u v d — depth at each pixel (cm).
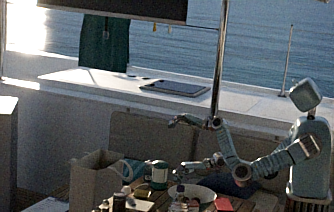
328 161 258.7
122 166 352.9
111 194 346.2
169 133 401.4
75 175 325.6
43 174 460.4
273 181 377.6
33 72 553.2
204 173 396.5
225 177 359.4
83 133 436.9
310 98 255.1
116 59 417.9
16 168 439.2
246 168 249.1
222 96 449.2
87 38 426.2
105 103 423.7
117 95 435.6
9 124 385.8
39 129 452.7
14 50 557.1
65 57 541.6
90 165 347.0
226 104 422.8
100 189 331.1
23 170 467.7
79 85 447.3
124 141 416.8
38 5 425.8
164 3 387.3
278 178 376.0
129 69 524.5
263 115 399.9
